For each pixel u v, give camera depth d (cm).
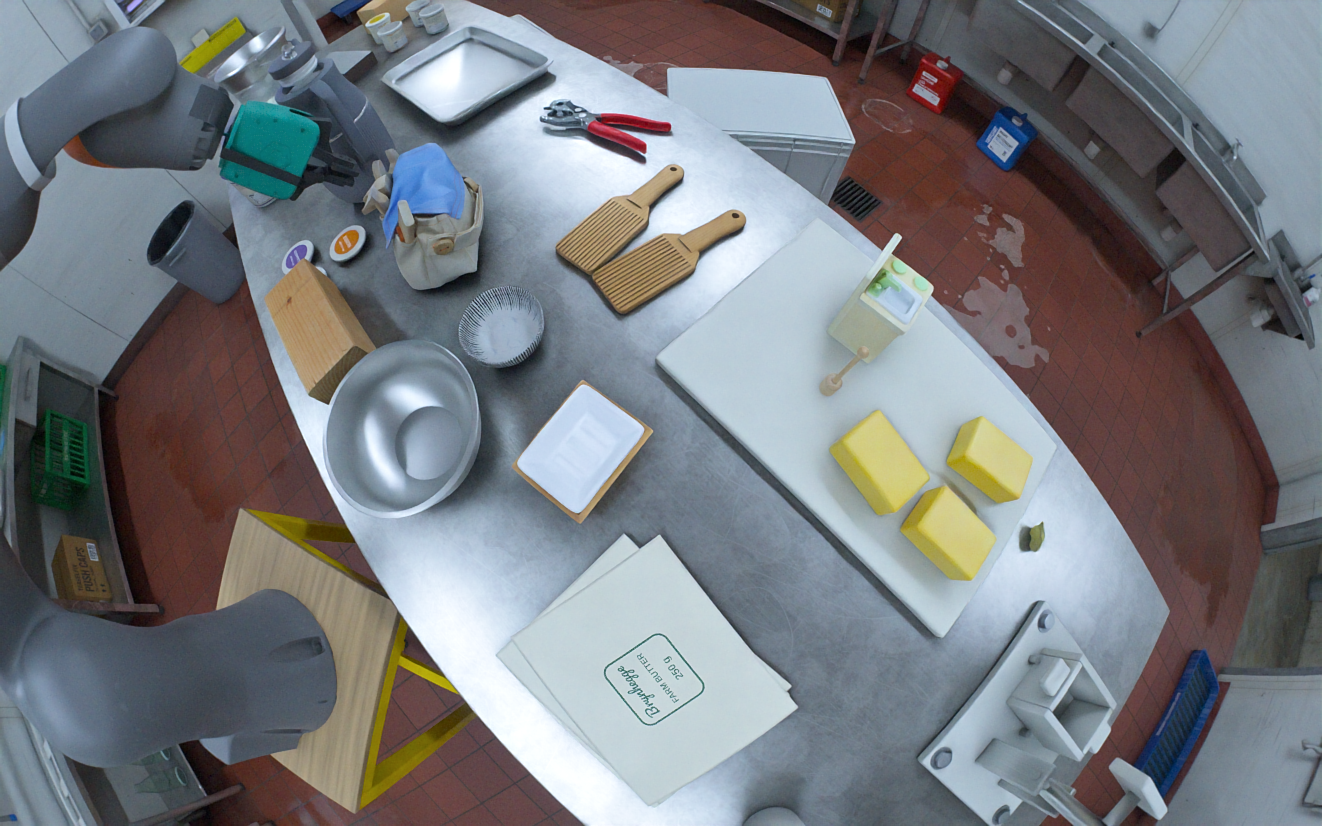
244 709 33.4
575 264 58.5
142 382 152.4
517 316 56.3
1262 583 94.2
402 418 52.4
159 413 146.2
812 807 36.8
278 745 41.1
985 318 151.4
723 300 55.1
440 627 44.8
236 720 31.7
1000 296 154.7
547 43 79.5
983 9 117.8
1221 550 108.5
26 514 79.1
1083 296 155.5
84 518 107.9
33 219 13.0
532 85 73.9
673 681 42.1
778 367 52.1
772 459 48.7
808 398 50.8
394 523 48.7
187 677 26.2
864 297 44.5
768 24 220.2
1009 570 44.7
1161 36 75.1
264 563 54.7
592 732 40.3
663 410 52.6
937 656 42.1
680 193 63.1
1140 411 136.3
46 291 87.8
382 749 106.1
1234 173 78.7
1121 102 95.2
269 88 71.5
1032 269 159.6
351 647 51.2
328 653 49.9
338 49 89.3
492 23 85.0
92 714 12.5
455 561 47.3
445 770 105.0
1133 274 161.1
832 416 50.1
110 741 12.9
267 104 32.0
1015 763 29.9
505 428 52.3
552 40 79.9
